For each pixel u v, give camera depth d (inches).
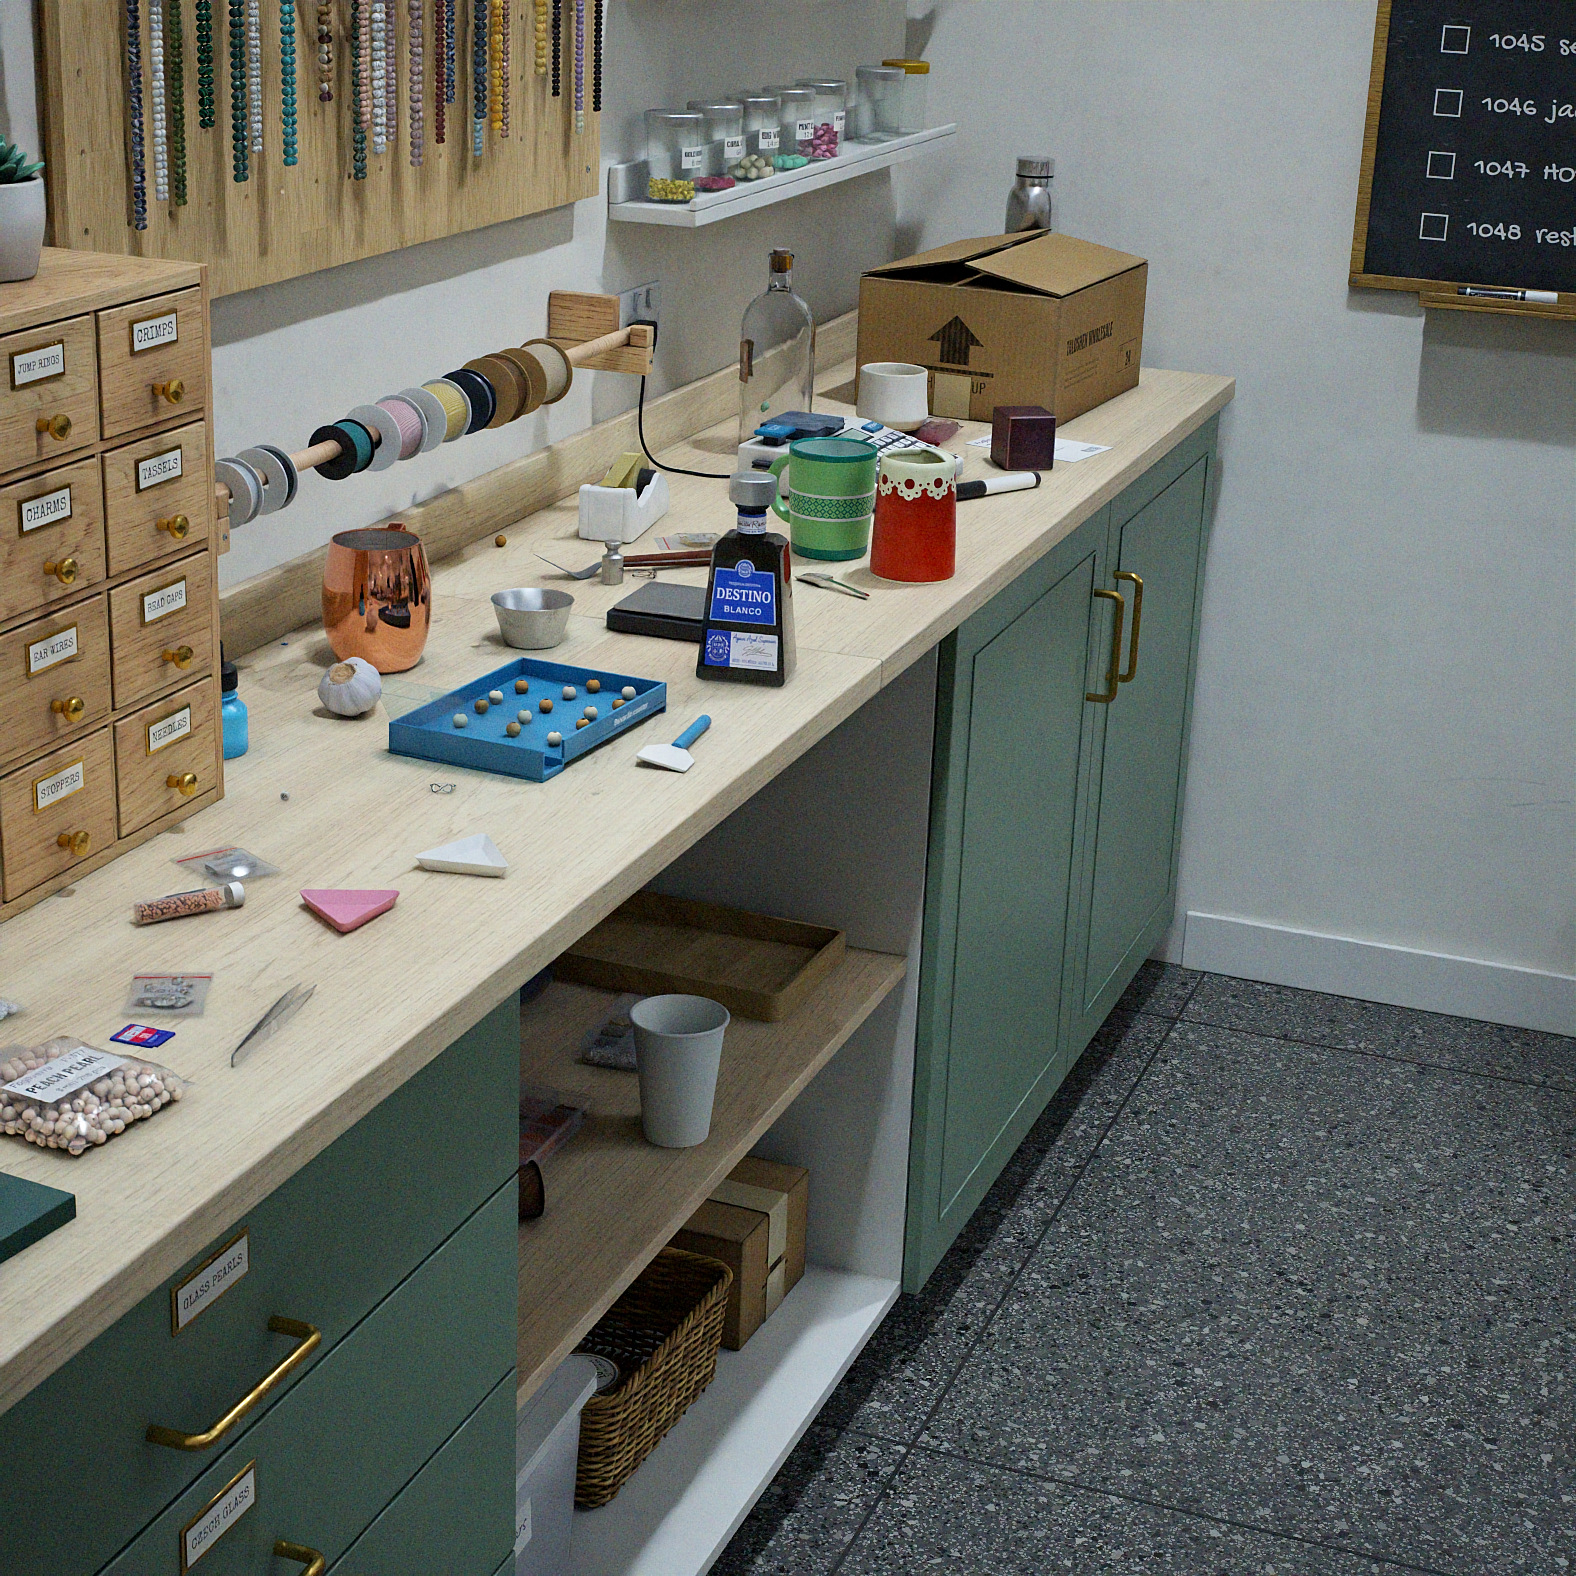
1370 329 150.12
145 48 84.85
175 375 76.99
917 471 107.32
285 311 96.82
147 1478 60.54
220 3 88.31
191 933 73.23
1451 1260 132.47
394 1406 71.84
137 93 84.07
